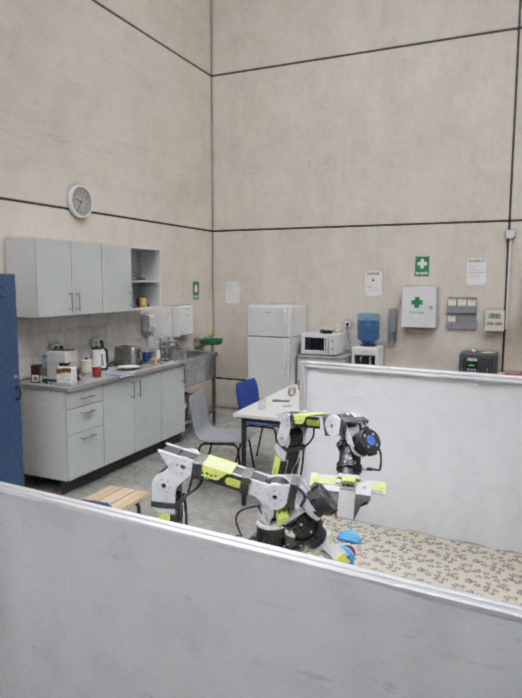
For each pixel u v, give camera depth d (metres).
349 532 1.388
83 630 0.798
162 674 0.747
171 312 7.180
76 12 5.488
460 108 6.598
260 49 7.479
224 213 7.918
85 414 4.991
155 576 0.736
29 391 4.926
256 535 1.932
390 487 2.145
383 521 2.170
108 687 0.785
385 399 2.123
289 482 1.322
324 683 0.636
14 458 4.430
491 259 6.626
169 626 0.732
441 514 2.067
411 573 1.823
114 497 3.611
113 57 5.993
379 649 0.602
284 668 0.655
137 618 0.759
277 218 7.617
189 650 0.719
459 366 6.529
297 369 7.338
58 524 0.805
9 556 0.847
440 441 2.049
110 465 5.441
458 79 6.576
